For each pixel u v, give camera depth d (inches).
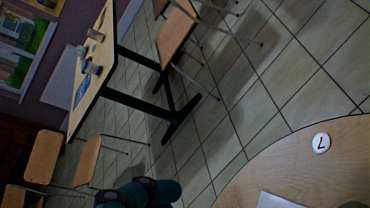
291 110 64.94
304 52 67.41
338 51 60.39
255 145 69.95
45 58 193.71
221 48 95.37
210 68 96.65
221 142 80.10
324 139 21.94
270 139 66.94
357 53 56.89
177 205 86.47
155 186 6.17
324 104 58.94
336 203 19.80
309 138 23.04
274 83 71.67
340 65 58.96
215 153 80.58
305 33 69.06
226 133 79.68
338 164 20.56
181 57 115.97
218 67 93.15
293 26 72.91
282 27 75.92
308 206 21.29
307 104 62.14
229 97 83.76
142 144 111.64
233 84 84.26
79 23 184.69
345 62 58.30
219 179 75.94
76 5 178.29
